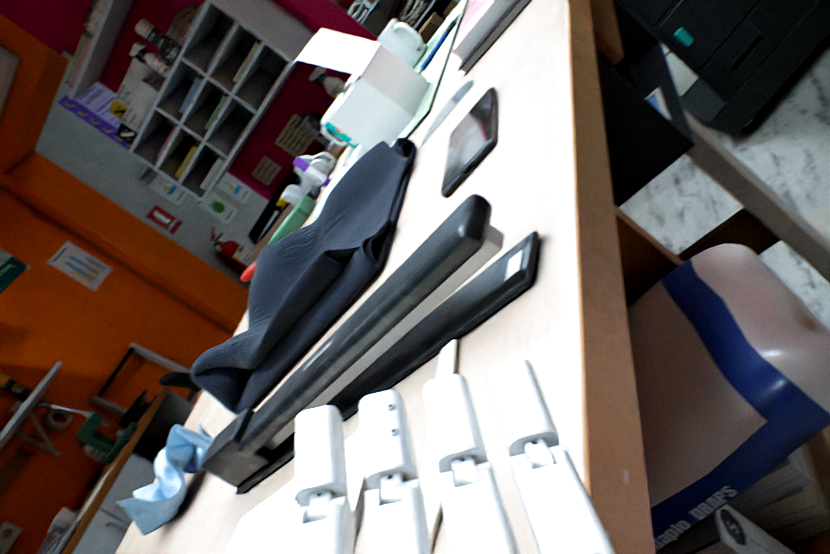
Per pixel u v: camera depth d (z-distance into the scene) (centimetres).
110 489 274.4
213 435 95.0
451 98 91.7
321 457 18.9
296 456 19.3
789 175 175.6
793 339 49.1
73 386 352.2
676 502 52.1
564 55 58.1
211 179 324.0
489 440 31.6
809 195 165.2
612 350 31.1
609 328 32.2
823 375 47.2
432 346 42.6
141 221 429.4
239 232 491.3
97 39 297.8
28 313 360.3
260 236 334.1
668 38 187.1
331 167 172.9
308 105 326.6
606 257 36.8
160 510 79.9
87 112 469.0
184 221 465.2
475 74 87.2
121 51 327.1
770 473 58.4
